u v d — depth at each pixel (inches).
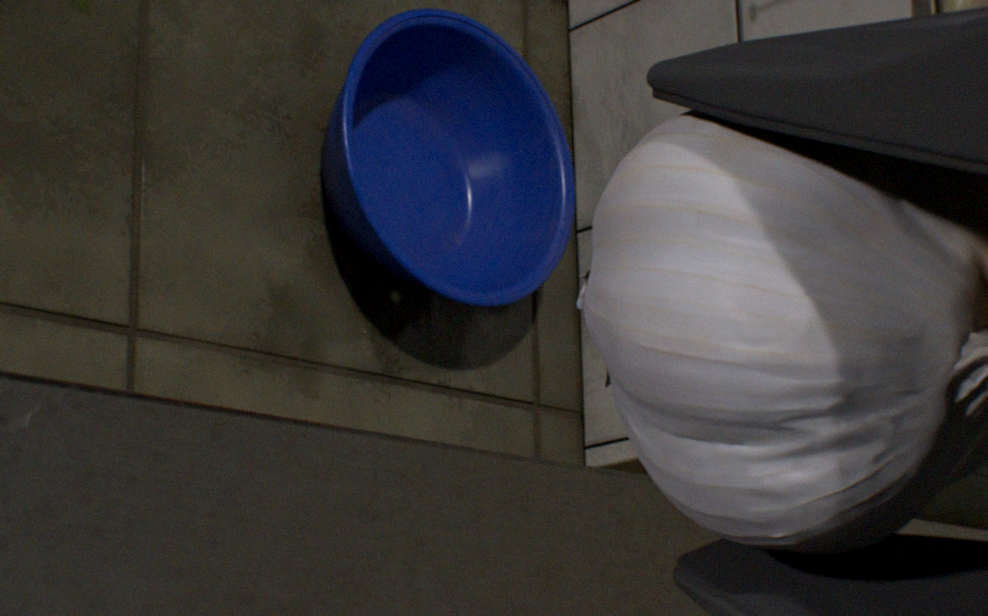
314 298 55.28
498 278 57.99
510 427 59.90
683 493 6.81
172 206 52.37
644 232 6.60
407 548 16.22
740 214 6.34
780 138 6.42
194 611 14.53
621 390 6.96
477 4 63.32
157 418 14.69
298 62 56.96
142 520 14.39
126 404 14.52
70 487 14.01
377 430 55.90
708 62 6.34
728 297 6.30
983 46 5.16
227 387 52.34
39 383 14.03
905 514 6.86
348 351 55.75
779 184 6.32
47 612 13.64
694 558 7.41
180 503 14.67
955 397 6.42
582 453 62.00
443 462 16.74
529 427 60.52
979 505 70.66
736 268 6.33
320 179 56.51
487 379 59.62
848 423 6.38
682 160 6.52
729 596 7.11
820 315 6.23
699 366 6.37
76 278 49.63
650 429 6.83
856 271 6.31
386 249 53.40
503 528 17.08
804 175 6.33
